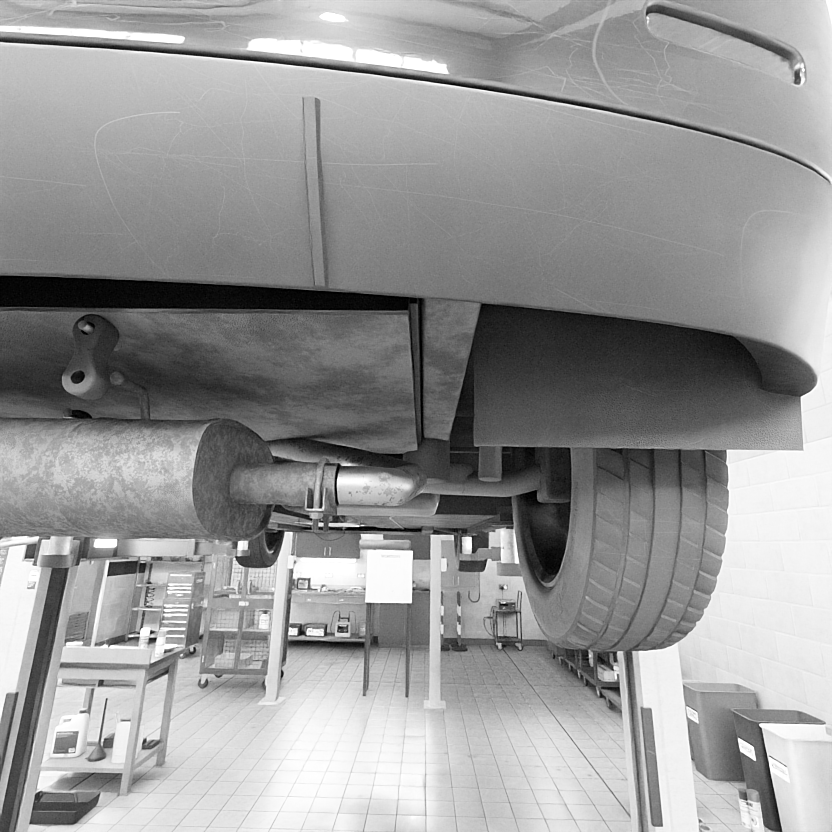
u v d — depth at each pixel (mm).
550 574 974
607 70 337
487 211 339
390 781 3636
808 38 397
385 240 339
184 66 302
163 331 491
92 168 313
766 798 3122
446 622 8800
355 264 344
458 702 5493
